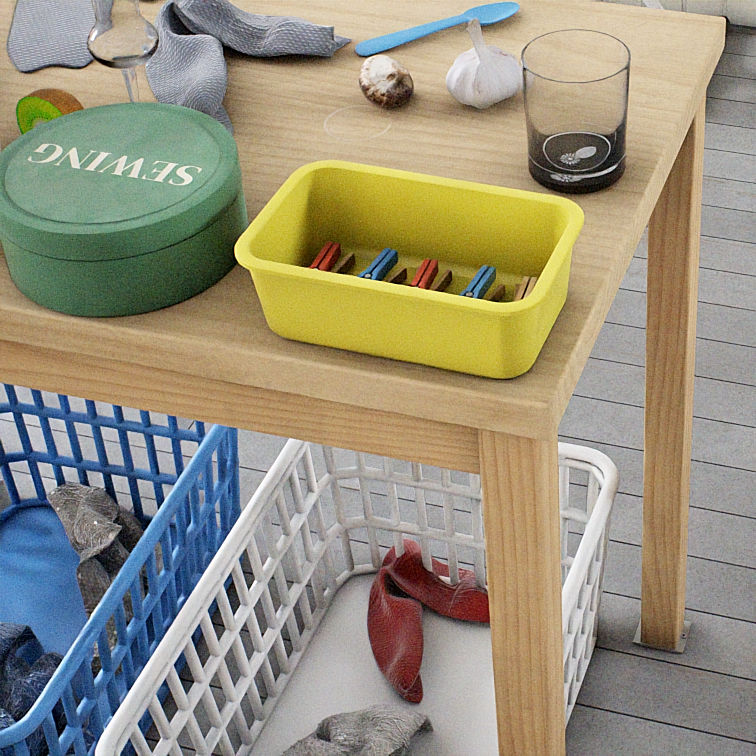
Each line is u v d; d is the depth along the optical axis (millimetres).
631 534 2039
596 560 1780
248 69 1375
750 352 2332
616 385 2272
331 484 1899
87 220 1069
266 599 1772
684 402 1661
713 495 2096
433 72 1372
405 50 1403
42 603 1937
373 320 1039
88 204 1084
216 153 1136
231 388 1134
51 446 2010
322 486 1876
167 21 1383
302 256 1125
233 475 1919
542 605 1162
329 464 1882
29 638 1883
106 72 1370
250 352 1071
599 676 1858
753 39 3092
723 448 2168
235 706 1719
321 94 1342
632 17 1454
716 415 2221
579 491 2101
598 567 1779
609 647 1892
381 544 2024
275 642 1811
